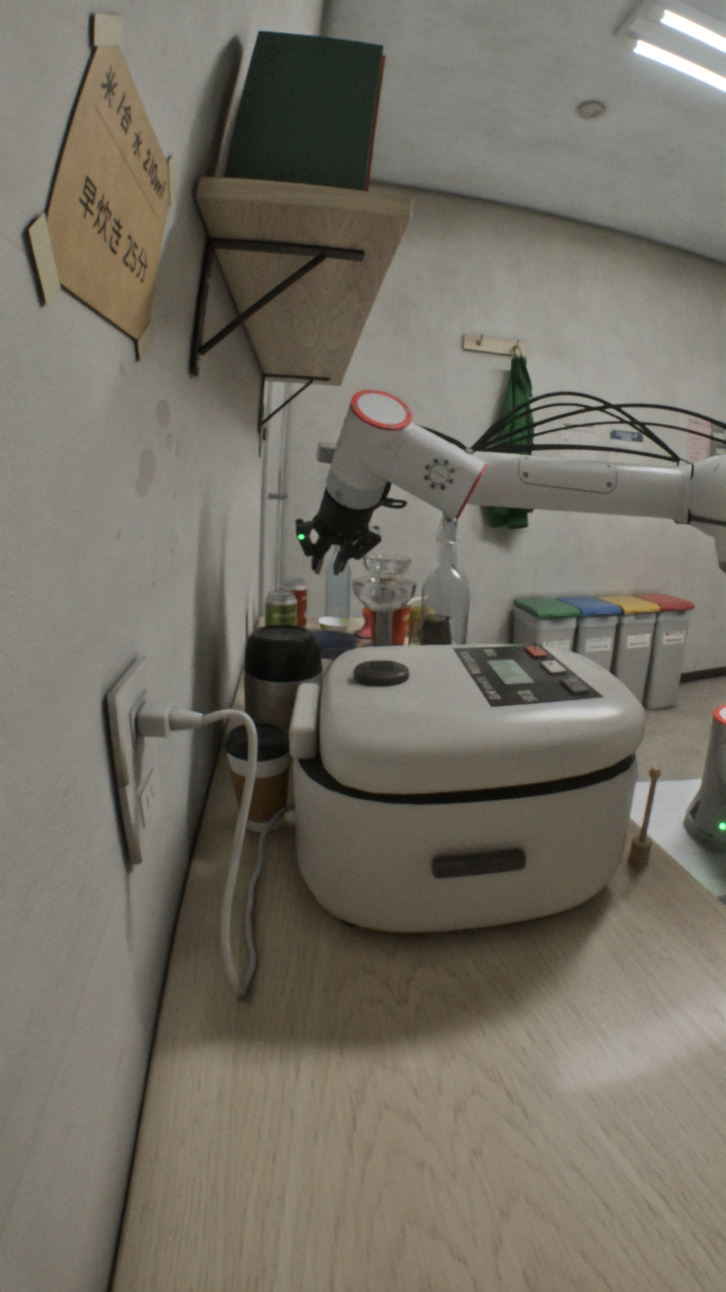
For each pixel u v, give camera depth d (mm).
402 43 1447
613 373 2732
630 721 394
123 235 245
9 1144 71
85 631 236
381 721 364
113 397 269
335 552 2368
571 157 2081
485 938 355
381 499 745
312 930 348
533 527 2622
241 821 286
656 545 2823
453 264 2489
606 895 406
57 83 142
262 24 488
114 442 277
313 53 419
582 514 2694
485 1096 207
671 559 2854
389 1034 254
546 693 419
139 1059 187
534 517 2622
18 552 170
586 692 419
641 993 287
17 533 169
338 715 375
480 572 2553
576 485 742
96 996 167
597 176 2210
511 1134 180
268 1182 137
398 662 463
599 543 2725
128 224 249
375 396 677
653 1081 209
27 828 151
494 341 2532
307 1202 130
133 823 257
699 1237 107
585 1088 210
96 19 149
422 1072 225
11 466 163
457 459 655
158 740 360
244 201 386
